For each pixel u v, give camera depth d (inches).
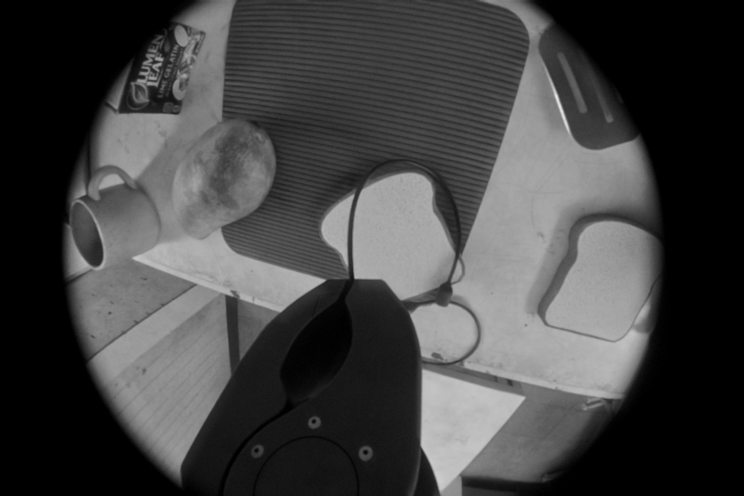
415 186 8.10
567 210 7.96
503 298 9.54
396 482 2.11
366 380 3.08
